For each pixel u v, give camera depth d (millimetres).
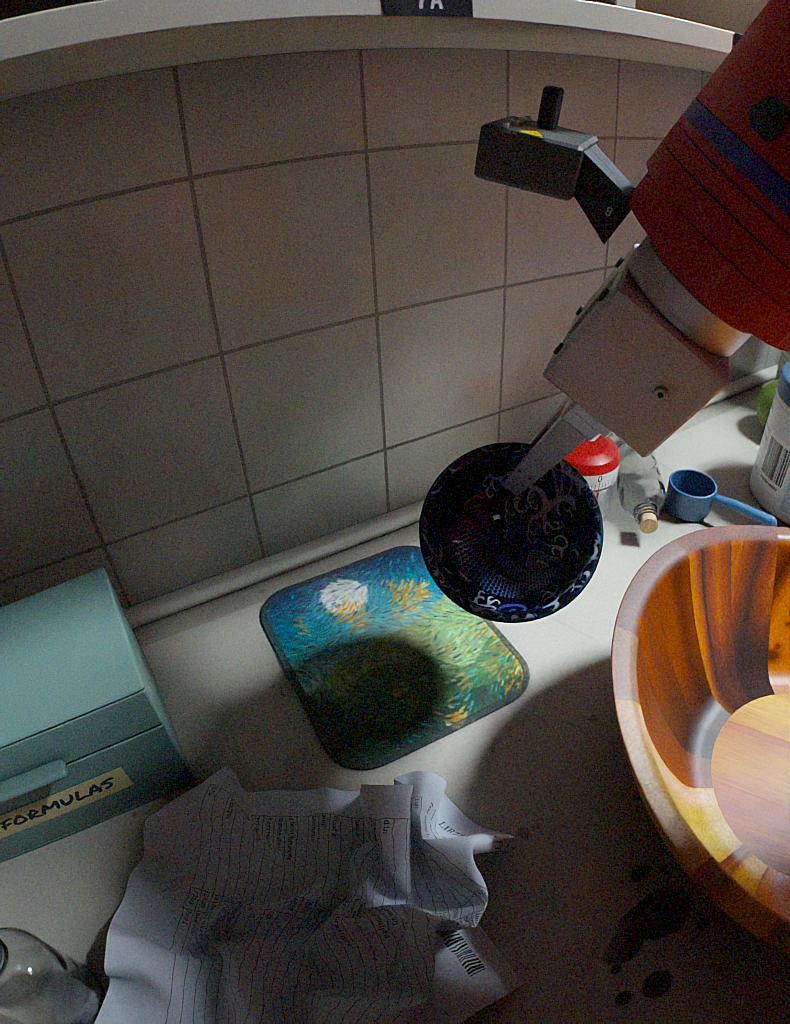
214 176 316
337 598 448
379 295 405
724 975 222
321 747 351
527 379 509
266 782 333
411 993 214
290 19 155
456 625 421
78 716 265
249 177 325
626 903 261
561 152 217
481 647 404
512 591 340
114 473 378
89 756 280
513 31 218
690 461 567
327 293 387
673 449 585
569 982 233
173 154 299
